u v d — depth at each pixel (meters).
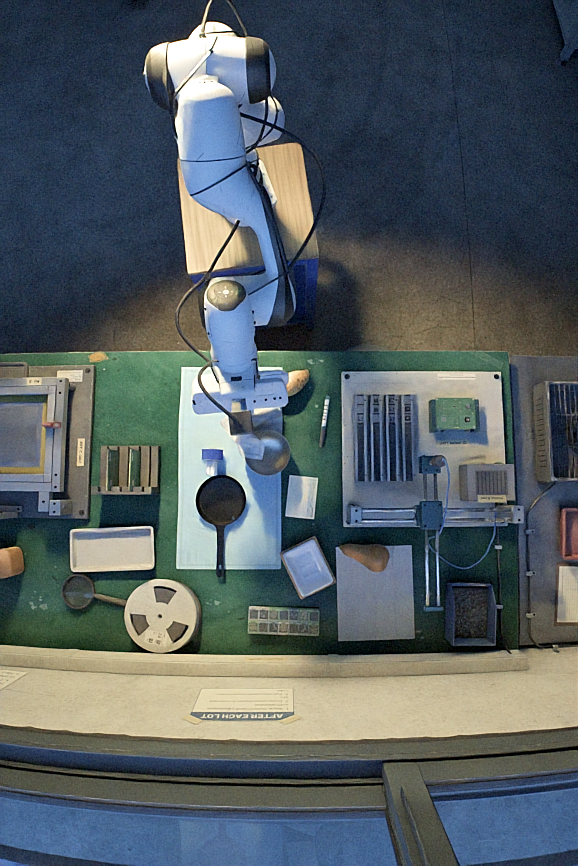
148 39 2.211
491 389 1.237
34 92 2.178
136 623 1.149
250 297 0.888
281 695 0.976
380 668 1.079
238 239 1.382
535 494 1.263
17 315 2.050
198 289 1.486
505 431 1.240
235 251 1.378
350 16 2.230
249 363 0.895
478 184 2.128
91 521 1.209
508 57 2.211
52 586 1.191
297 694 0.985
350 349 1.569
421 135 2.153
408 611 1.190
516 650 1.134
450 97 2.179
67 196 2.112
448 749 0.754
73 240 2.088
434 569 1.202
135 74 2.186
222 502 1.214
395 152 2.142
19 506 1.190
